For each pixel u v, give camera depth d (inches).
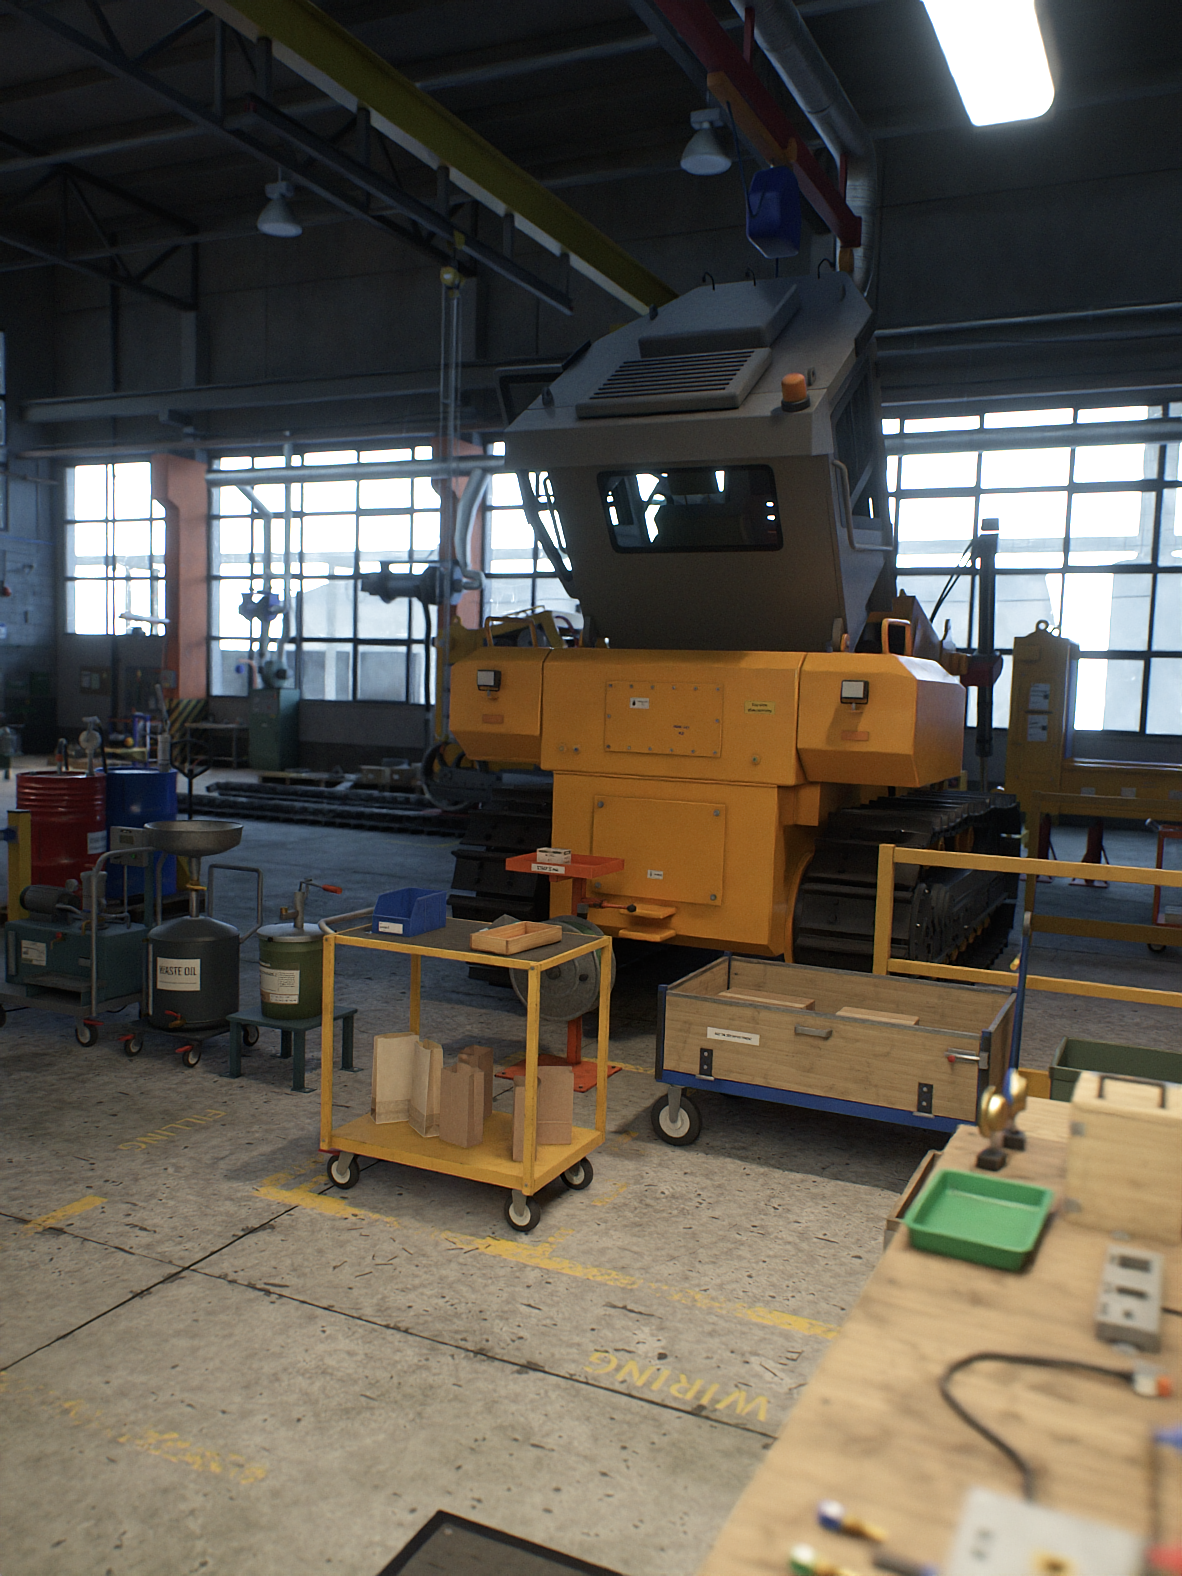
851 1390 60.50
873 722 224.04
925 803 272.82
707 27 232.87
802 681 228.99
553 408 242.61
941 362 726.14
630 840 244.60
